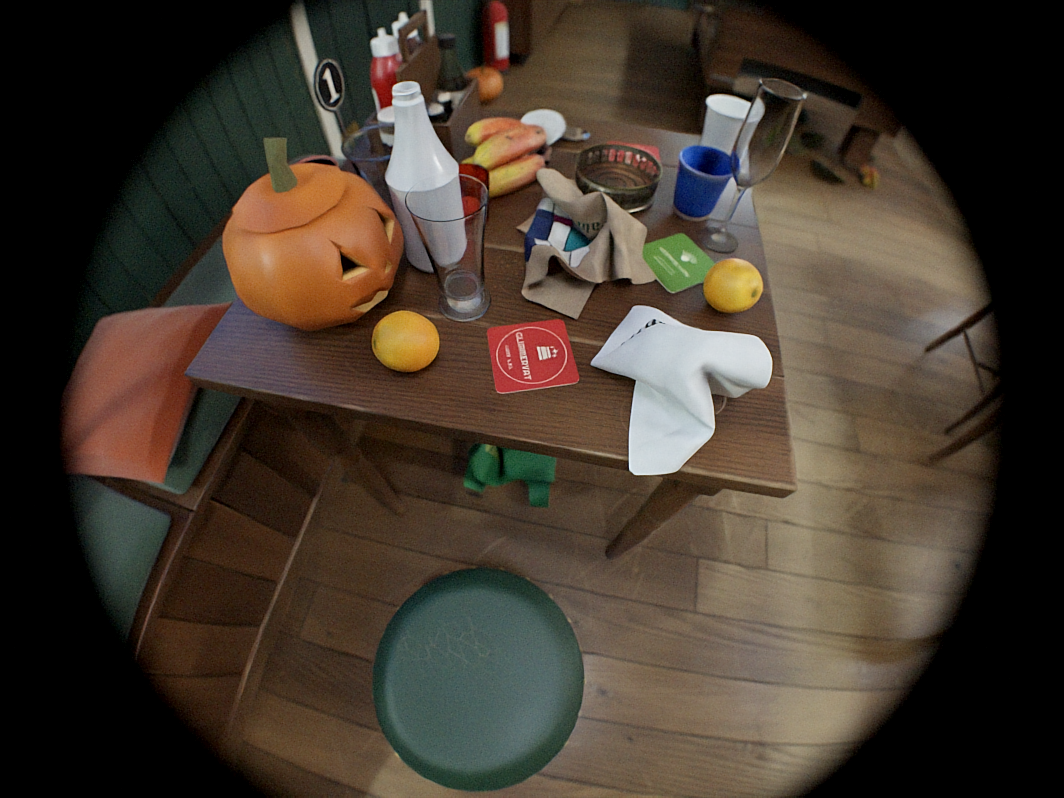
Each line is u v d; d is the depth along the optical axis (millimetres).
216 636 738
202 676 700
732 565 1047
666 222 591
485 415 428
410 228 469
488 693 537
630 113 2261
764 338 486
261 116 1051
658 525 709
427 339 414
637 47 2896
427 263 511
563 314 498
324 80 464
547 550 1063
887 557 1048
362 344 471
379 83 555
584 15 3348
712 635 963
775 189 1913
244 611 821
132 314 665
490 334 479
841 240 1735
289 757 807
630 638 962
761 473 400
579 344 476
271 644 919
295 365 456
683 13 3620
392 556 1048
